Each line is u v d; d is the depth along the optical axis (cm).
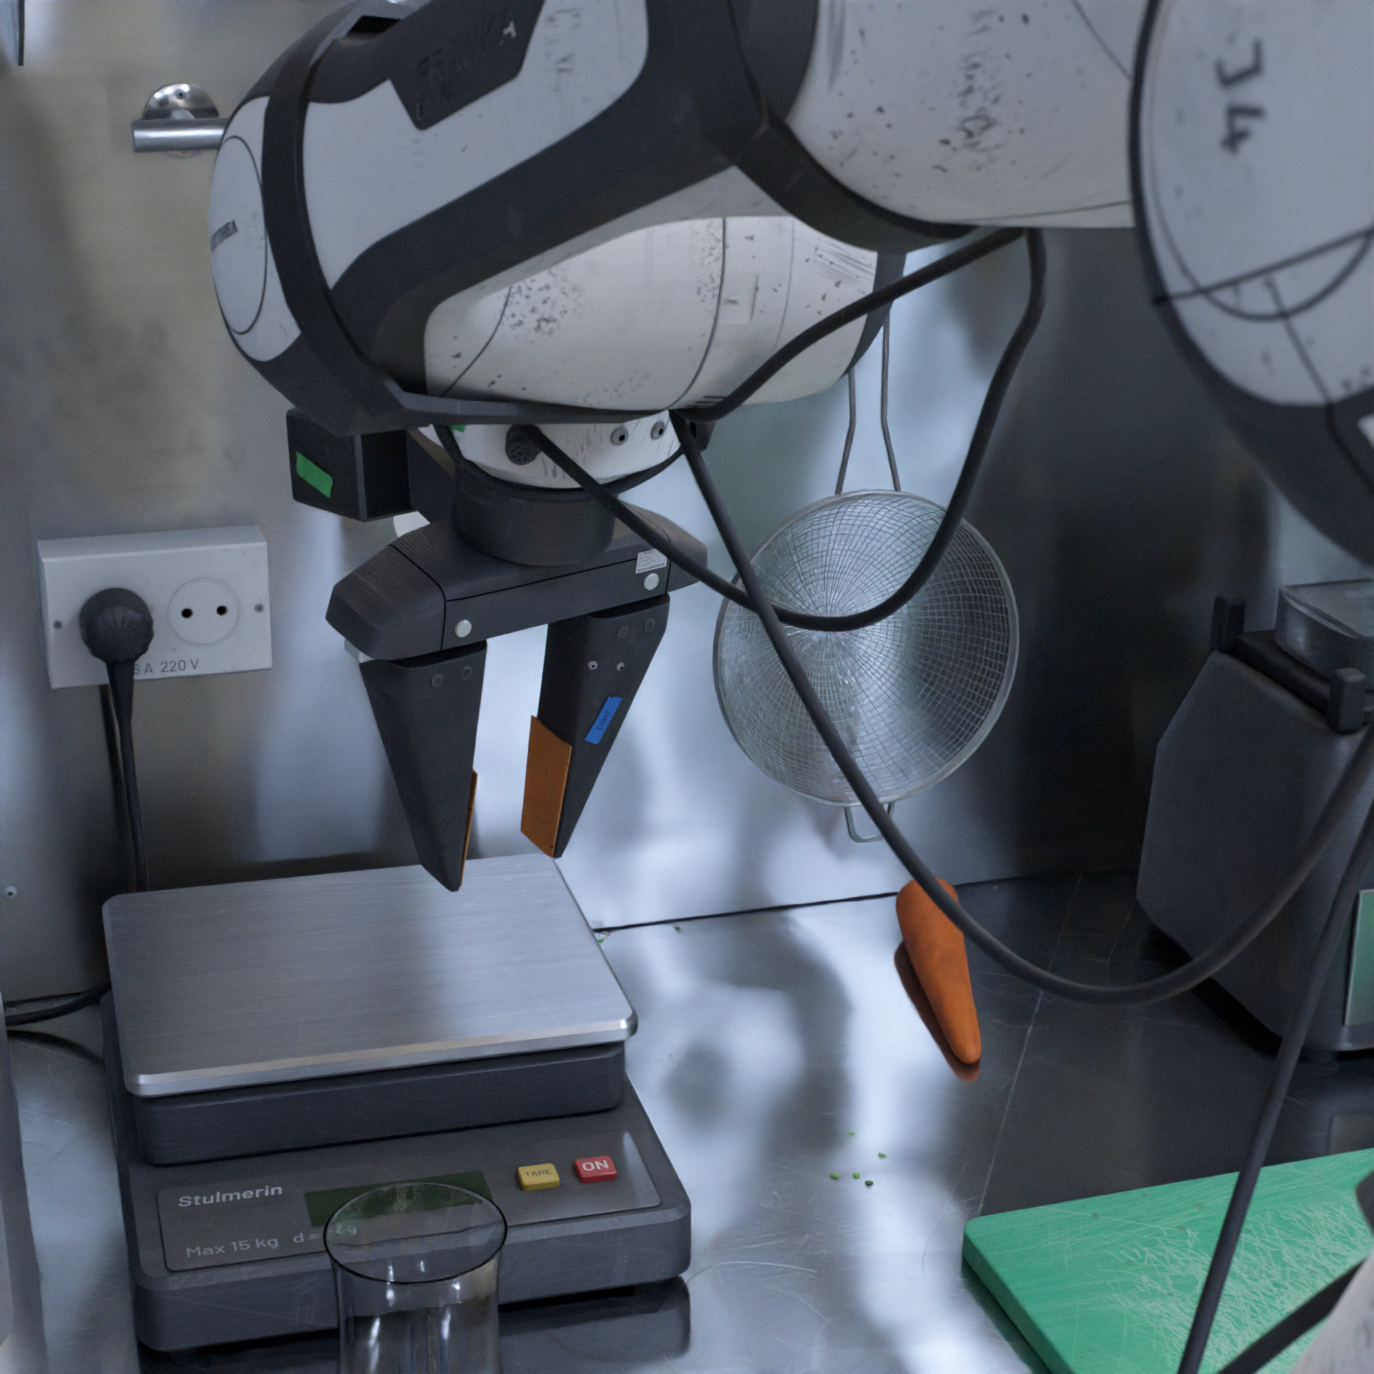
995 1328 119.0
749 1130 135.4
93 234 134.3
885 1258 124.3
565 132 51.0
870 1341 117.9
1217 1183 128.4
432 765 82.2
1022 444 154.9
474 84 53.3
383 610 78.3
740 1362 116.2
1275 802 142.4
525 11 51.7
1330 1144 135.0
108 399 137.5
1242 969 146.0
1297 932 140.7
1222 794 147.3
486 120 53.2
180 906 137.1
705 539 150.8
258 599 140.2
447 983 129.1
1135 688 163.3
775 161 47.7
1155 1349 115.1
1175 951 156.1
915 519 146.5
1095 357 154.4
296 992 128.0
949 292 150.1
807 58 46.3
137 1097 122.2
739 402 66.4
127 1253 121.5
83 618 136.1
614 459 76.4
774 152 47.5
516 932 134.7
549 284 61.8
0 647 140.4
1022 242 150.4
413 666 79.6
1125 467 157.6
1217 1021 147.7
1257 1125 54.9
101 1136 133.9
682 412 68.3
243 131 62.3
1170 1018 147.9
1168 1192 127.5
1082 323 153.4
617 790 154.7
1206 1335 53.2
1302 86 27.3
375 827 150.8
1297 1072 142.2
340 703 147.5
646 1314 119.6
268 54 133.9
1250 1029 146.8
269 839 149.0
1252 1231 124.3
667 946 155.7
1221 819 147.4
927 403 152.1
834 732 63.7
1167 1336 116.0
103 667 138.9
